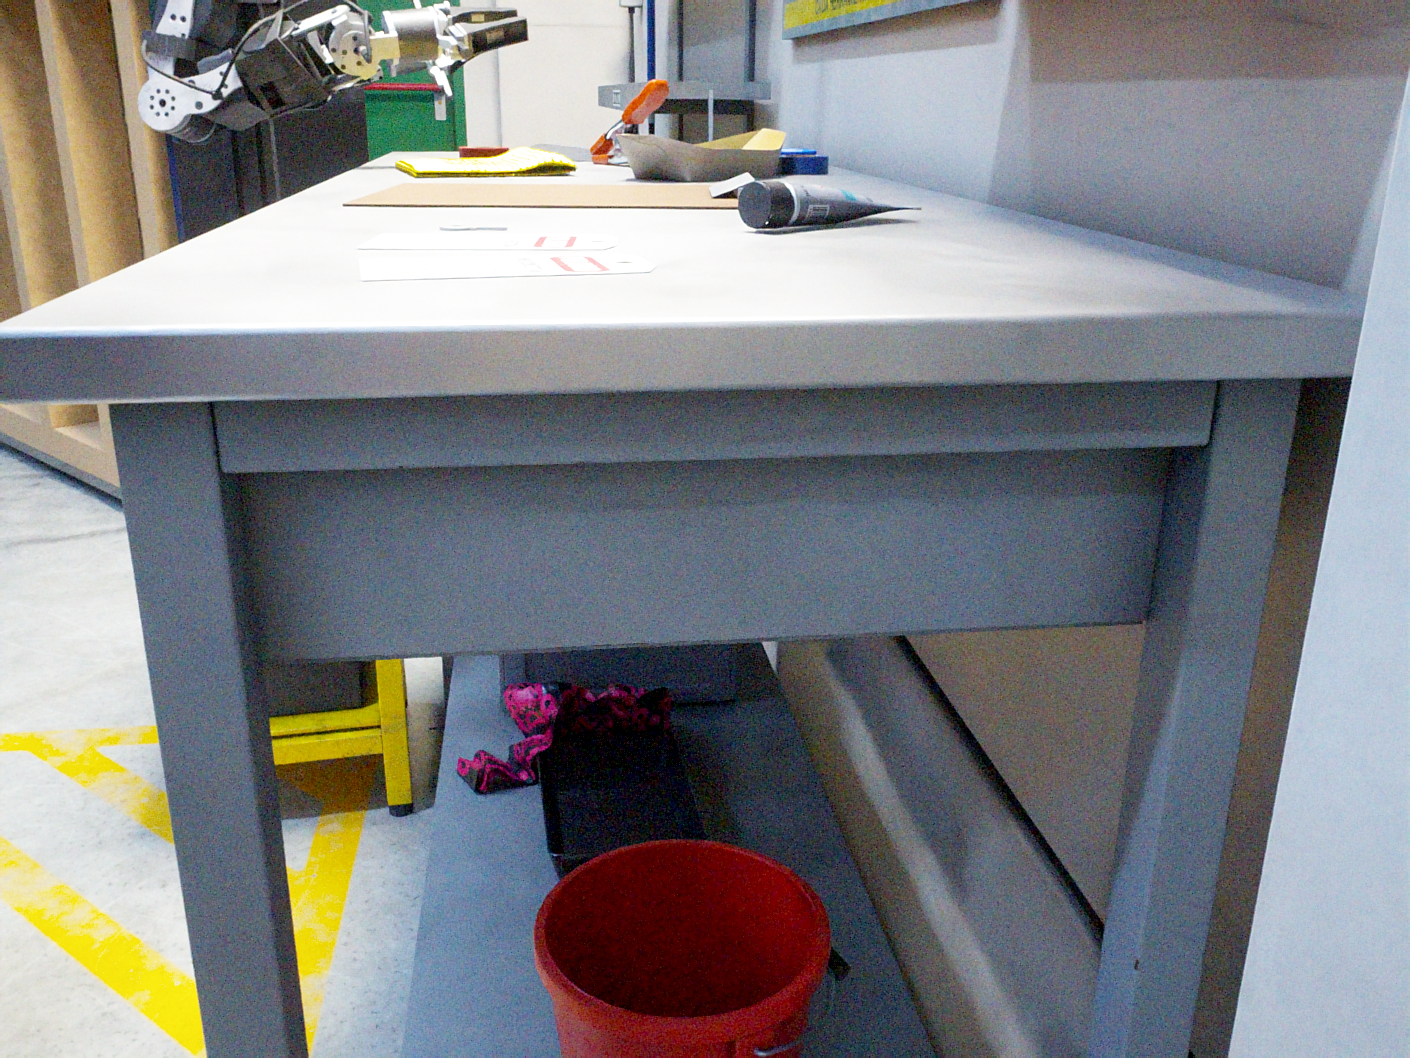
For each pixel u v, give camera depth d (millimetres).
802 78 1769
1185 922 659
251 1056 610
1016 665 1034
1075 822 928
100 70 2746
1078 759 919
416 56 1399
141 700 2109
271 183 1609
